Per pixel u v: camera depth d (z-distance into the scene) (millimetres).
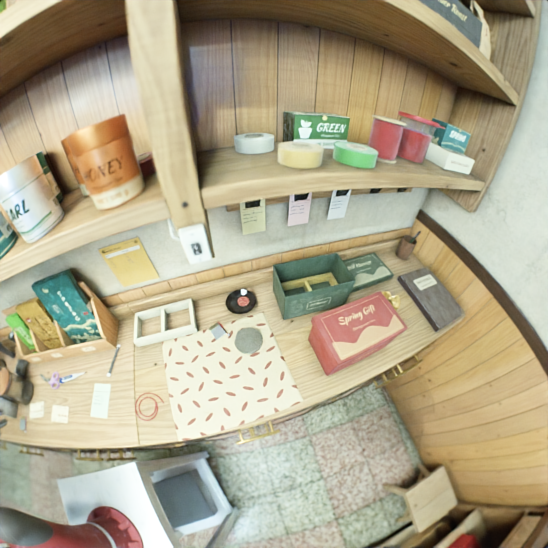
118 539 189
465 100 353
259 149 338
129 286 582
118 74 203
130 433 393
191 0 111
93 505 261
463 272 626
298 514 756
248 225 560
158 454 954
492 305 516
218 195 260
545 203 269
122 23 113
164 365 534
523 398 361
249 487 874
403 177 328
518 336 412
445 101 392
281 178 271
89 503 260
